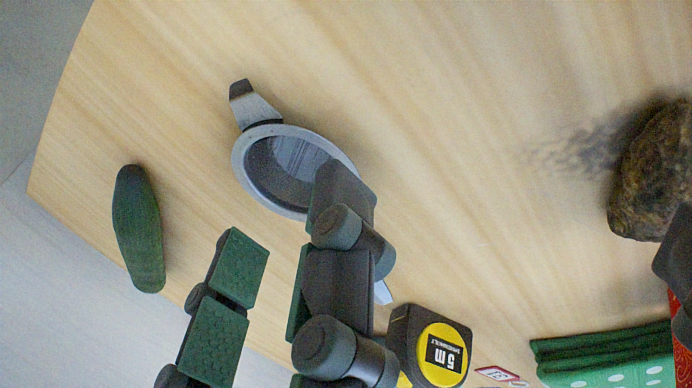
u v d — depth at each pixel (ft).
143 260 0.943
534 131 0.509
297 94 0.564
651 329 0.802
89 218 1.128
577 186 0.559
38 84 1.339
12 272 1.083
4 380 0.920
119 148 0.781
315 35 0.485
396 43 0.468
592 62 0.411
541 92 0.463
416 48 0.466
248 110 0.546
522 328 0.957
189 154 0.733
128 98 0.654
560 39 0.404
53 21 1.443
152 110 0.663
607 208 0.575
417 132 0.564
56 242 1.259
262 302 1.218
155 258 0.973
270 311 1.263
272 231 0.865
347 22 0.461
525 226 0.657
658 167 0.403
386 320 1.089
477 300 0.889
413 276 0.867
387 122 0.564
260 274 0.575
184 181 0.807
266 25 0.488
